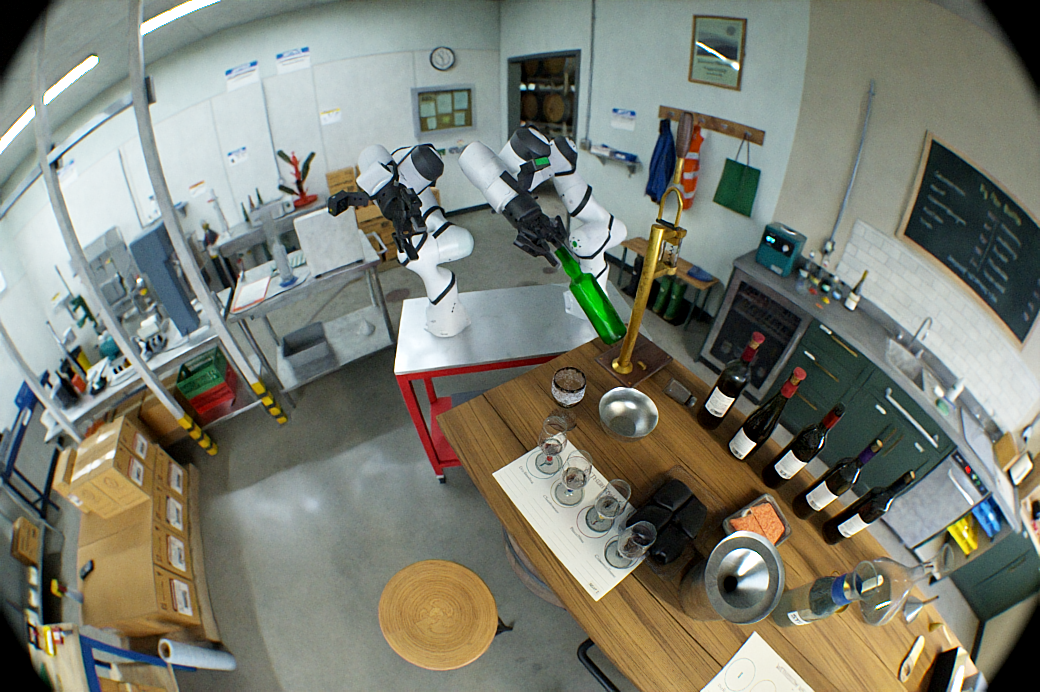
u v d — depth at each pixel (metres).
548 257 0.679
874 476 1.190
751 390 1.990
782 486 0.637
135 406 1.324
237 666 0.706
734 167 1.891
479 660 1.006
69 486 0.533
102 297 0.774
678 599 0.481
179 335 1.364
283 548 1.294
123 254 1.812
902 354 1.167
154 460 1.084
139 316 2.418
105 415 1.174
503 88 3.676
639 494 0.672
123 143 1.326
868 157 1.037
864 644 0.247
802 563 0.475
